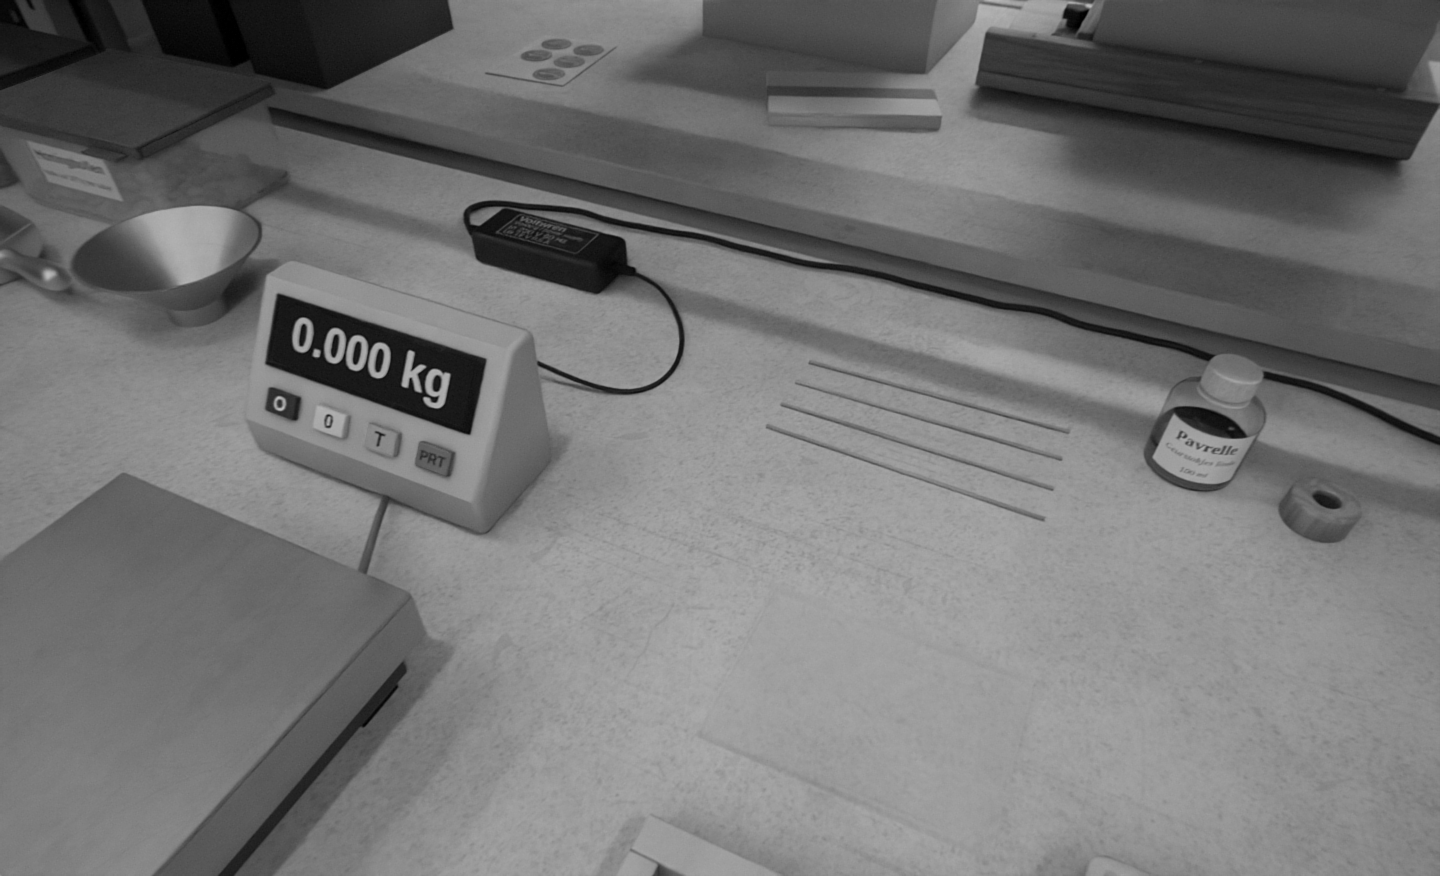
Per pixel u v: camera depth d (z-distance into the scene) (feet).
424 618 1.715
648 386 2.218
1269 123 3.259
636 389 2.208
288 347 1.881
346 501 1.935
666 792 1.470
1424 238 2.837
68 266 2.598
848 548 1.860
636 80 3.690
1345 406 2.222
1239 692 1.624
